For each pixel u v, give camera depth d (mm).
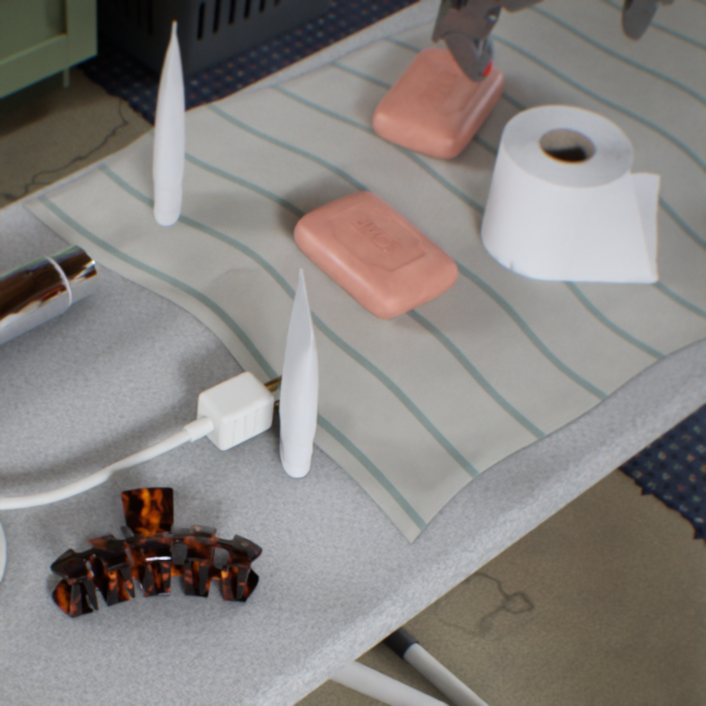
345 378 949
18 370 939
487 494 902
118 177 1049
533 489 906
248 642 830
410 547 875
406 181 1065
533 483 909
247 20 2621
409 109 1069
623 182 973
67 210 1026
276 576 857
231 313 977
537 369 963
